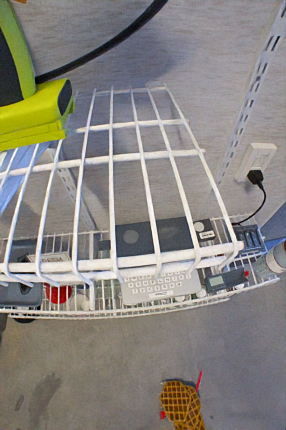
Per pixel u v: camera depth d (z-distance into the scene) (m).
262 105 0.303
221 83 0.268
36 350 1.048
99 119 0.309
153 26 0.195
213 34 0.206
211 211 0.617
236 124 0.325
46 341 1.087
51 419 0.865
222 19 0.193
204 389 0.928
